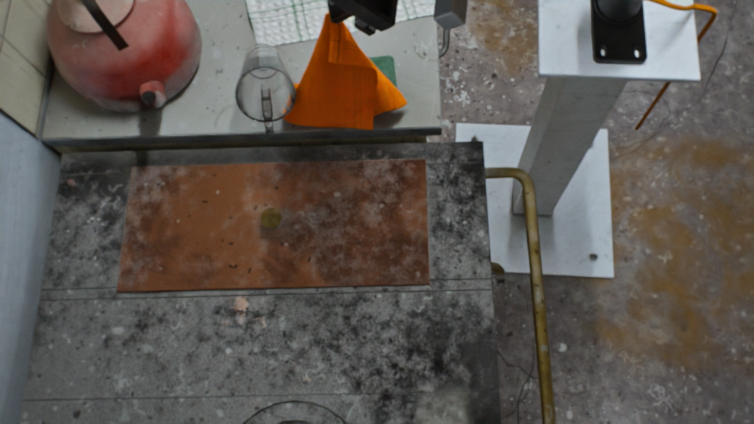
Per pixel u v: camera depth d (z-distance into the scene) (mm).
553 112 1234
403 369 892
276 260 941
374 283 925
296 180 980
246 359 903
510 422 1638
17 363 929
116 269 951
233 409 882
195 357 906
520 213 1793
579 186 1819
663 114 1897
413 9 1040
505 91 1939
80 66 899
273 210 933
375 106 932
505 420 1639
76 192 992
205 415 881
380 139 1013
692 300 1721
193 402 887
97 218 977
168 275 939
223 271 938
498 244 1773
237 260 943
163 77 942
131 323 924
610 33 988
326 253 942
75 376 903
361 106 928
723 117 1888
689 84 1926
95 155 1011
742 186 1818
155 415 883
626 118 1896
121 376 901
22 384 939
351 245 945
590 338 1698
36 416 887
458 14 673
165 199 977
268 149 1005
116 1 881
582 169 1835
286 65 1017
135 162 1005
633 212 1804
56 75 1025
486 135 1878
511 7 2033
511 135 1876
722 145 1860
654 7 1011
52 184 1029
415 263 933
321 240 948
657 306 1719
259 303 928
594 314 1717
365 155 996
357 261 937
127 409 886
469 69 1967
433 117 980
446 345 900
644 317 1710
